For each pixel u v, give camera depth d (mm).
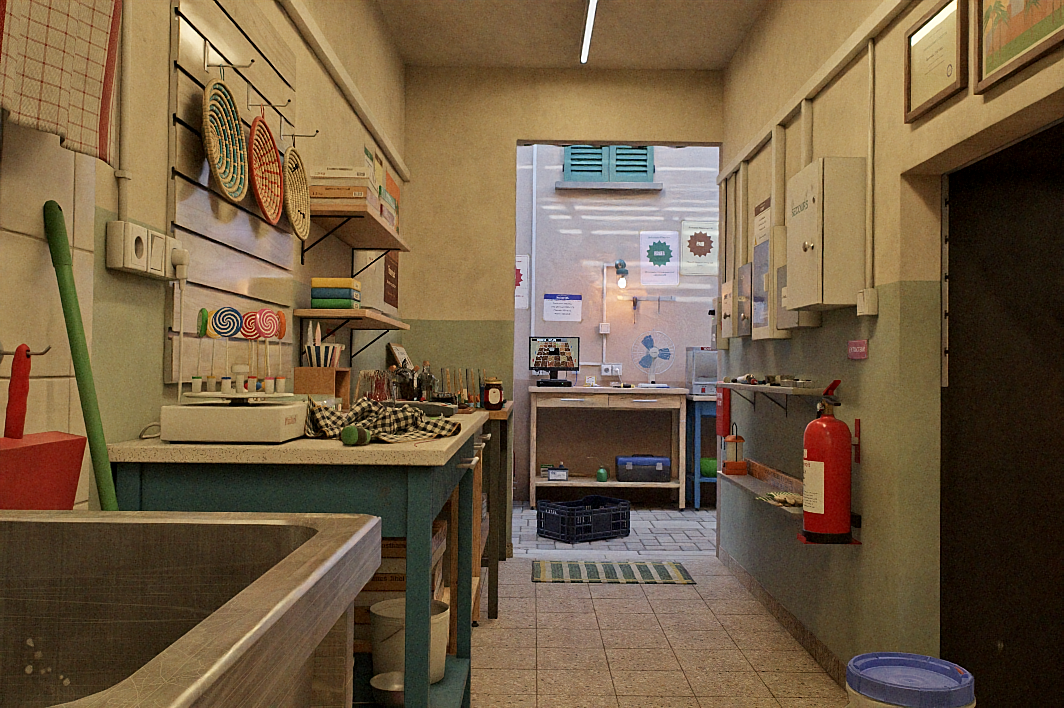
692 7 4302
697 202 7409
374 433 1754
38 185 1367
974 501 2674
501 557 5055
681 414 6901
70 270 1389
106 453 1385
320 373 2533
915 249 2660
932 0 2455
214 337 1751
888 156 2751
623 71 5194
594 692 3013
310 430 1809
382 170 4455
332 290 2848
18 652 829
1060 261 2688
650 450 7368
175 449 1576
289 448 1577
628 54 4954
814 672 3242
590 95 5191
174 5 1863
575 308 7388
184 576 834
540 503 5787
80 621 831
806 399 3546
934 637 2638
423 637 1590
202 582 833
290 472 1604
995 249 2689
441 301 5167
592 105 5190
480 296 5168
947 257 2658
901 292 2658
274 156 2403
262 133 2328
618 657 3381
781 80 3967
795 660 3370
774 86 4083
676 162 7415
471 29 4614
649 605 4132
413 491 1595
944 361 2652
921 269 2659
